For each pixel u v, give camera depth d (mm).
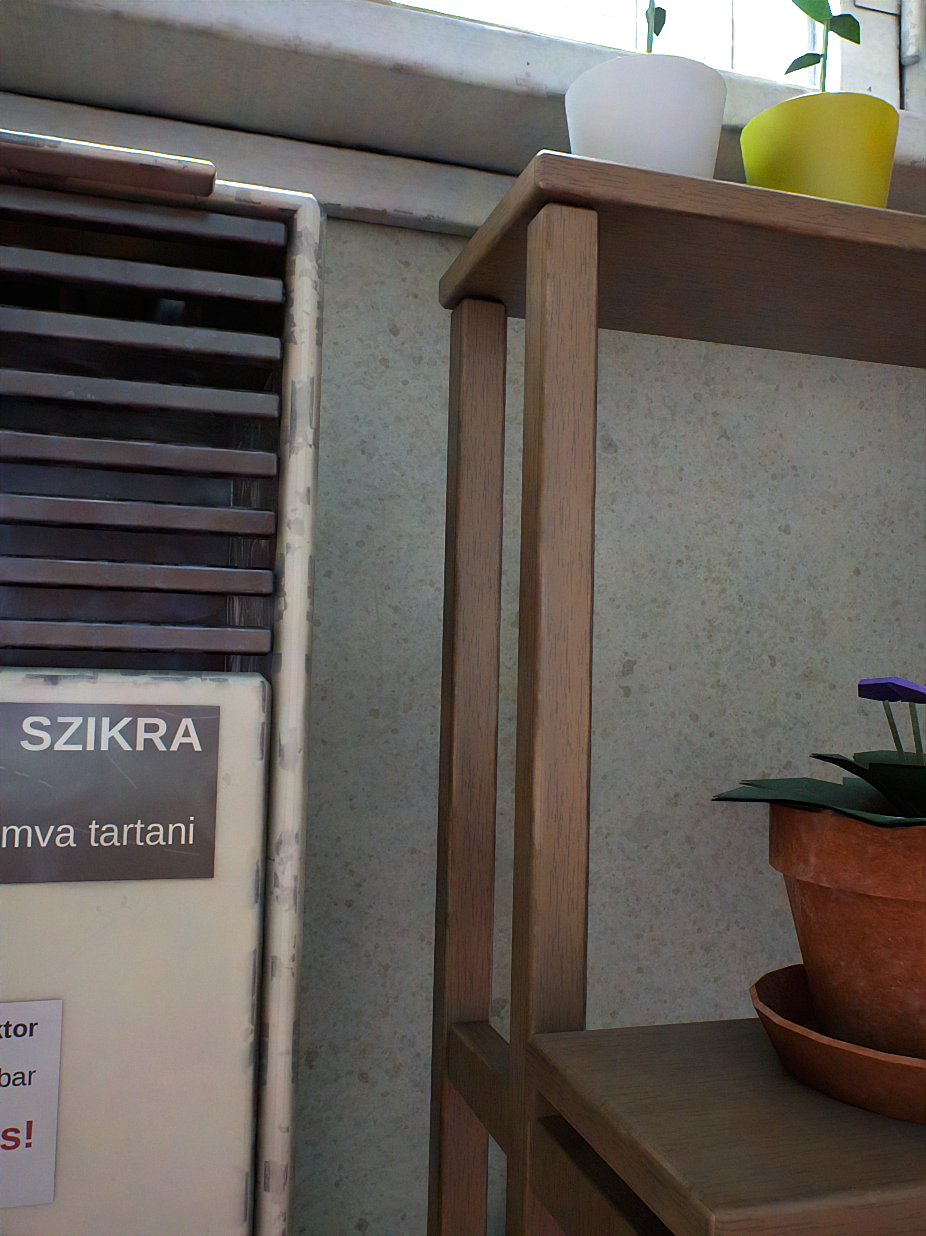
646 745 625
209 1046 316
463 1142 461
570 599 376
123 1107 308
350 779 575
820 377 672
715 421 649
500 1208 587
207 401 327
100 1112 306
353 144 576
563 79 523
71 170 311
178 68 508
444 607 488
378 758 580
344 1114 566
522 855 377
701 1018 627
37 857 304
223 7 478
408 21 502
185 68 507
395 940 578
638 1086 310
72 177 316
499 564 480
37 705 306
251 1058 320
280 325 348
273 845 327
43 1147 301
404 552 590
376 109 540
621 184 386
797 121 459
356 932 572
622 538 628
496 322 484
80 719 309
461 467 477
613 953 613
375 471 588
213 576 325
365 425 587
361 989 572
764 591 653
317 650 574
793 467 663
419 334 599
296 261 337
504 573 606
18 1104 299
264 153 561
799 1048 308
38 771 305
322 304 341
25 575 310
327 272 586
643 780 624
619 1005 613
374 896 576
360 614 581
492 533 478
